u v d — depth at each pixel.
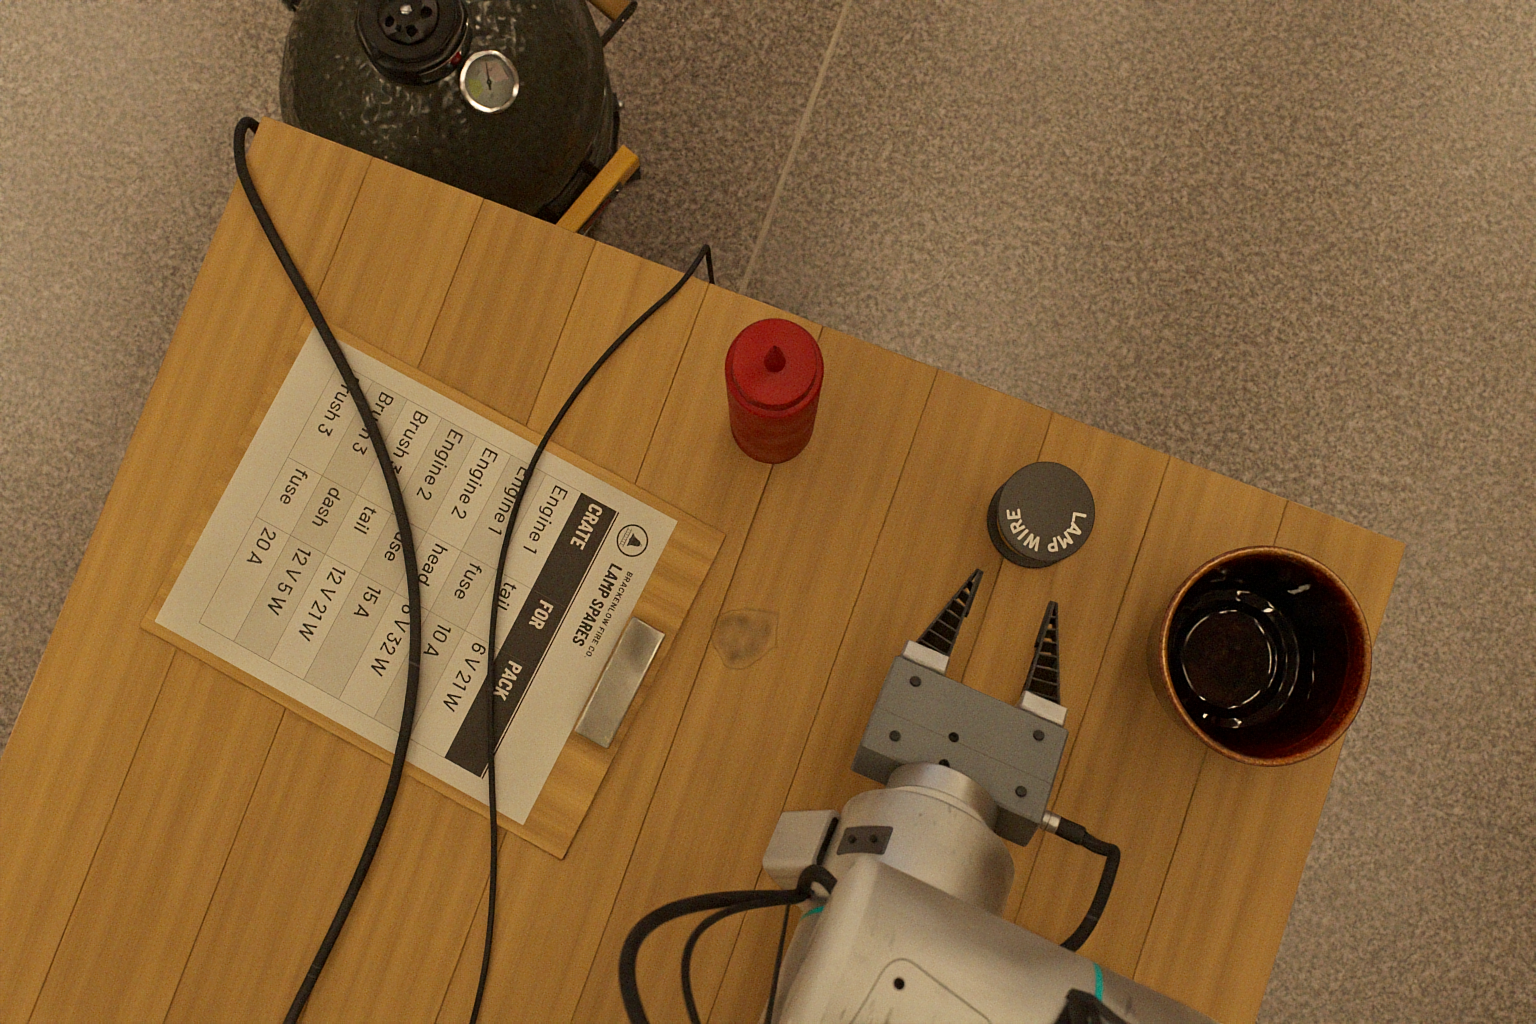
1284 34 1.962
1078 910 1.005
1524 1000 1.828
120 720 1.025
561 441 1.043
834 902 0.701
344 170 1.065
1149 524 1.032
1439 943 1.837
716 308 1.052
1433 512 1.893
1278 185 1.941
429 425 1.040
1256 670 1.006
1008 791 0.873
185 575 1.031
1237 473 1.901
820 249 1.938
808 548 1.033
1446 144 1.944
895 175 1.947
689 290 1.053
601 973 1.004
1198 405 1.911
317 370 1.045
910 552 1.032
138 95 1.969
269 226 1.053
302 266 1.058
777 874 0.856
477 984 1.004
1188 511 1.033
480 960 1.005
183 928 1.009
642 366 1.048
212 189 1.954
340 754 1.021
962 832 0.819
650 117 1.959
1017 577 1.029
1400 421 1.906
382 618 1.026
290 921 1.009
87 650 1.030
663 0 1.976
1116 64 1.960
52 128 1.965
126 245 1.947
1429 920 1.840
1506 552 1.887
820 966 0.674
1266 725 0.989
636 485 1.039
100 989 1.006
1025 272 1.932
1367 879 1.846
